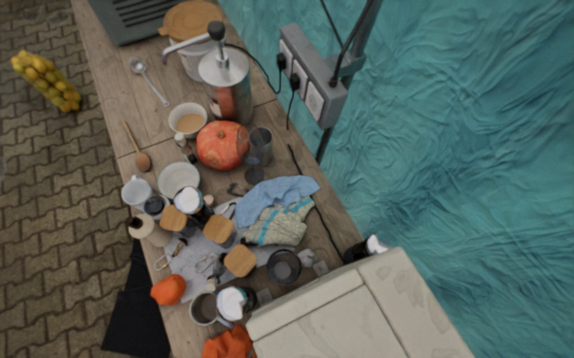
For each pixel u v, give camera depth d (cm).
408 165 82.9
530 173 49.0
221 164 74.3
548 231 52.5
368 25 65.1
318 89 67.2
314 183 78.8
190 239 72.6
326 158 133.7
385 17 65.2
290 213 71.3
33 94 195.6
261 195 74.7
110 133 86.0
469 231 69.7
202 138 73.9
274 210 71.7
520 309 65.5
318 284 37.6
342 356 30.9
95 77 95.0
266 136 76.3
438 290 92.6
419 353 31.0
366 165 100.8
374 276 34.2
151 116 88.5
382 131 84.8
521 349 71.5
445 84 60.4
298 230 67.0
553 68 41.3
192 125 84.0
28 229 157.3
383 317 32.4
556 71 41.1
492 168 55.5
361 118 92.0
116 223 158.5
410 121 73.2
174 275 63.5
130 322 137.8
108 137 181.5
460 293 83.6
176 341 63.6
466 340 91.6
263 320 32.3
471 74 53.4
